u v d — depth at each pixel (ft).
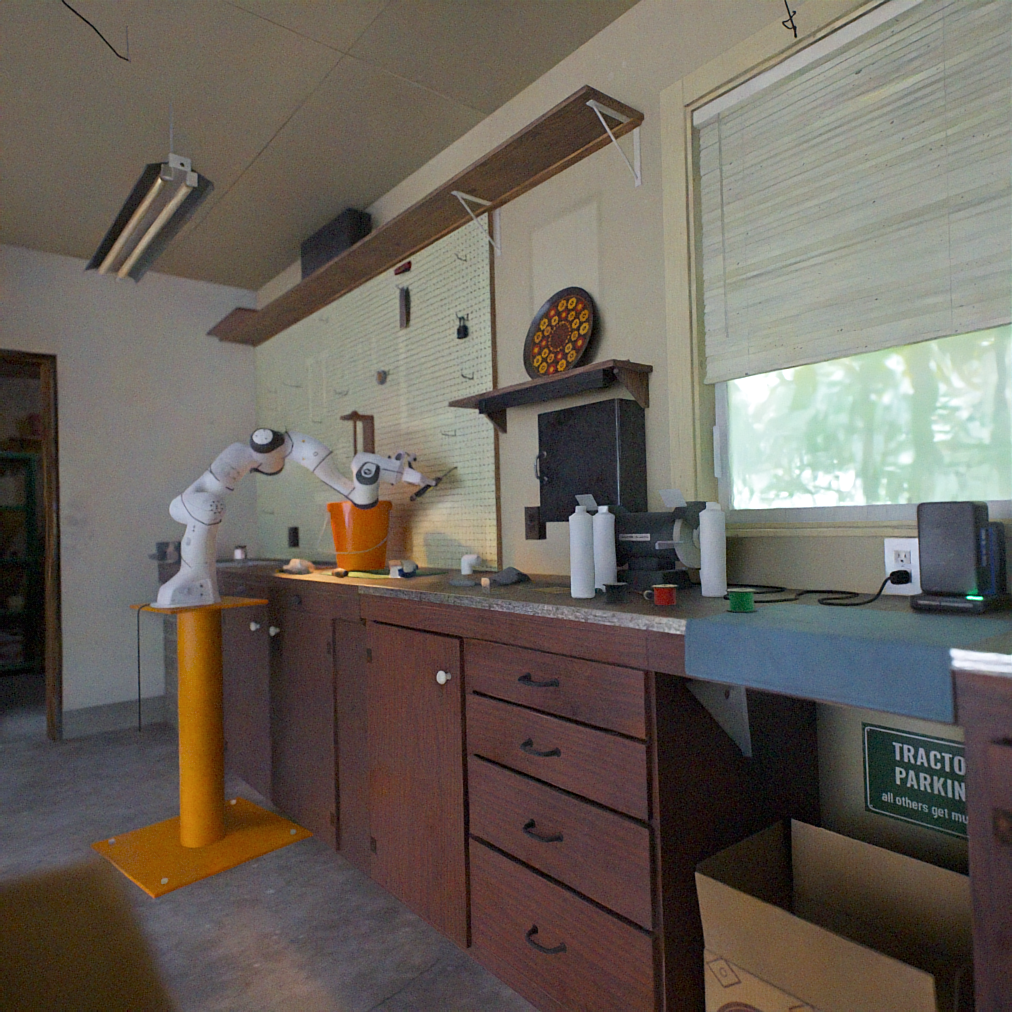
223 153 9.441
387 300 10.536
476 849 5.744
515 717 5.343
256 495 14.801
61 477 12.652
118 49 7.387
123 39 7.240
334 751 7.766
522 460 8.320
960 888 4.149
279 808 9.141
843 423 5.661
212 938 6.314
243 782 10.146
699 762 4.641
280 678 8.924
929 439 5.181
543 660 5.092
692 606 4.763
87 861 1.652
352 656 7.527
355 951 6.053
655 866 4.400
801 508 5.911
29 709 14.798
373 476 8.650
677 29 6.556
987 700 2.963
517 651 5.317
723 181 6.290
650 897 4.362
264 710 9.359
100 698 12.928
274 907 6.790
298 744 8.505
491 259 8.653
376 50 7.483
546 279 7.965
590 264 7.436
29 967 1.256
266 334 14.012
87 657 12.819
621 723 4.523
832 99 5.519
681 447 6.490
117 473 13.204
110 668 13.040
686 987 4.484
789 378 6.010
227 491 8.516
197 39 7.259
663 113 6.613
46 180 10.064
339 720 7.781
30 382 19.821
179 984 5.697
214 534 8.285
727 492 6.454
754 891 4.684
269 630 8.918
